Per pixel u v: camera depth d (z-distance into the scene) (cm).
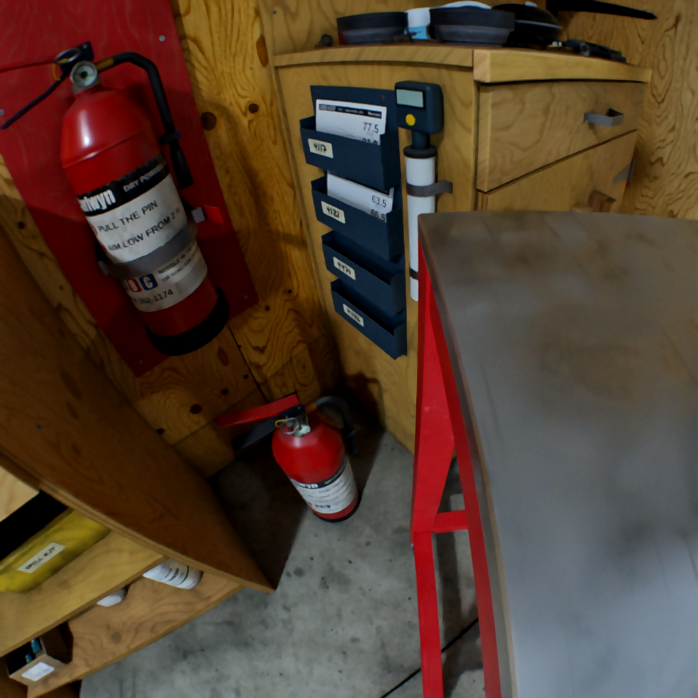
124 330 58.4
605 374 12.8
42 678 38.4
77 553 38.3
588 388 12.5
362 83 38.8
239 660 63.3
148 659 61.3
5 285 31.3
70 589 35.2
